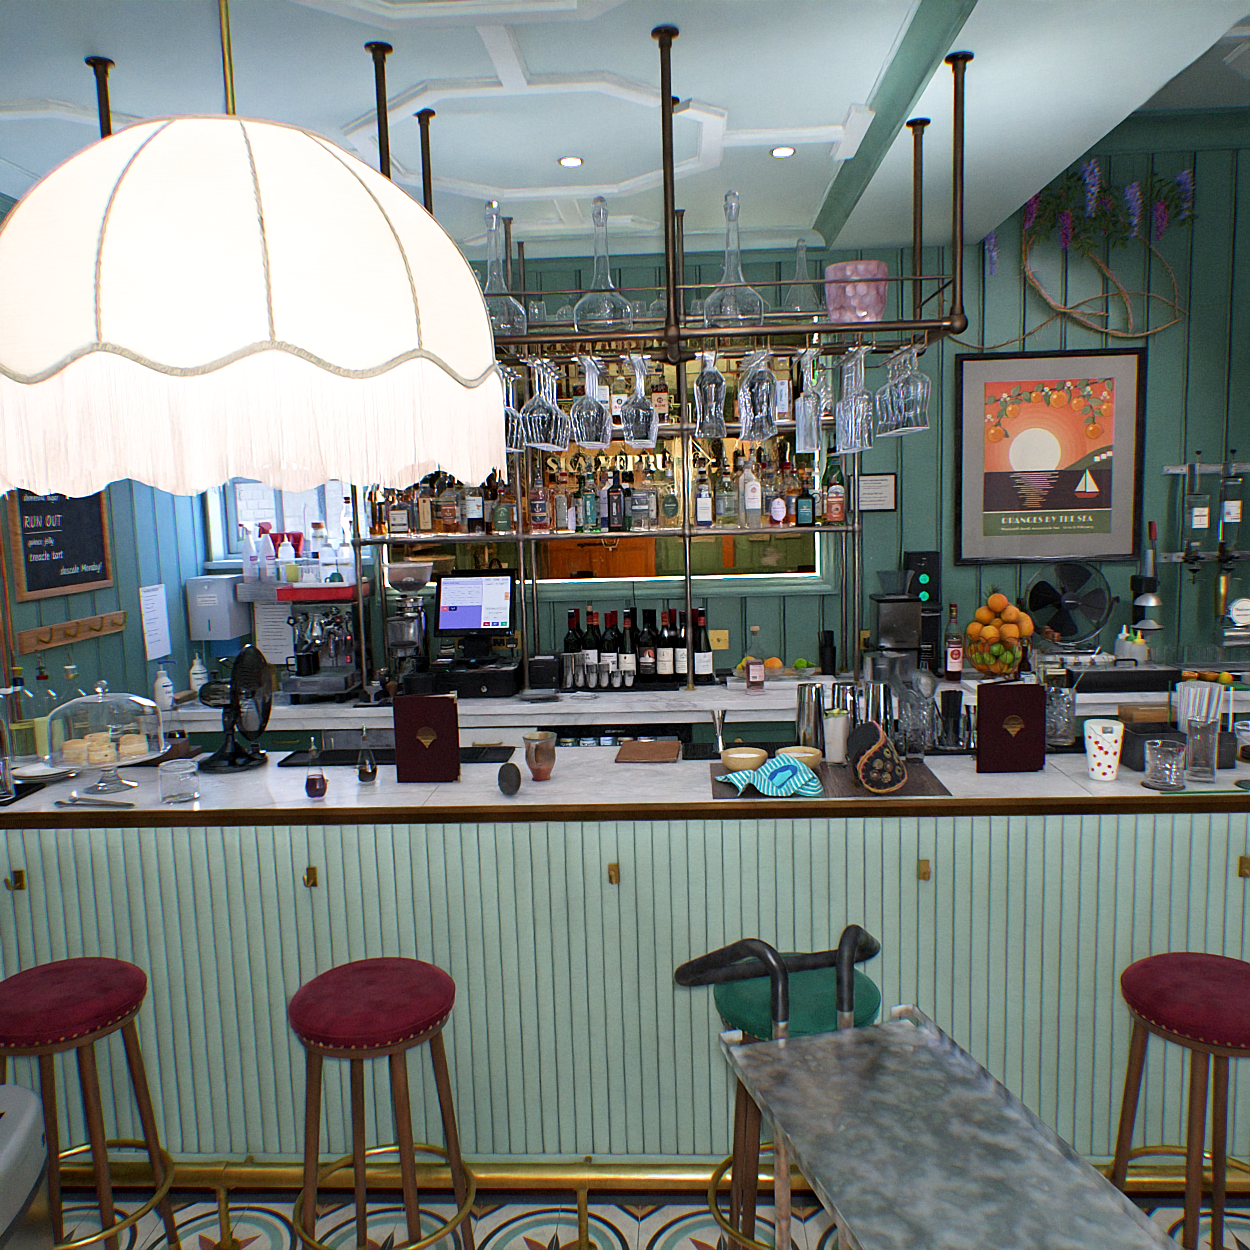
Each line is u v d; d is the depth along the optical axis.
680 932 2.626
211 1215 2.728
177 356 1.167
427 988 2.261
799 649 4.894
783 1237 1.779
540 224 4.360
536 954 2.654
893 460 4.769
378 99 2.655
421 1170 2.541
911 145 3.255
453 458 1.351
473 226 4.436
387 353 1.263
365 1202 2.511
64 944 2.712
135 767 3.034
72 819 2.599
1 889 2.700
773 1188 2.495
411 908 2.655
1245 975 2.207
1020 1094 2.637
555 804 2.546
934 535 4.801
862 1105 1.525
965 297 4.668
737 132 3.348
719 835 2.592
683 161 3.643
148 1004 2.720
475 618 4.695
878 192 3.767
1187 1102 2.617
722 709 2.979
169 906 2.684
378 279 1.266
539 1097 2.701
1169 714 2.780
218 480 1.184
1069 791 2.530
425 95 2.910
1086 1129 2.638
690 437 4.785
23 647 3.572
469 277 1.436
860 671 4.839
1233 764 2.679
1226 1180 2.435
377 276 1.266
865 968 2.618
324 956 2.680
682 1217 2.668
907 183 3.665
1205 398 4.670
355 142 3.275
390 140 3.343
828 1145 1.435
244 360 1.177
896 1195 1.330
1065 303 4.660
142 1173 2.570
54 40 2.560
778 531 4.409
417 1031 2.174
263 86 2.880
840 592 4.853
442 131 3.275
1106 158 4.571
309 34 2.568
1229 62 3.859
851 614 4.863
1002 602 4.377
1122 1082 2.619
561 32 2.599
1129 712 2.940
